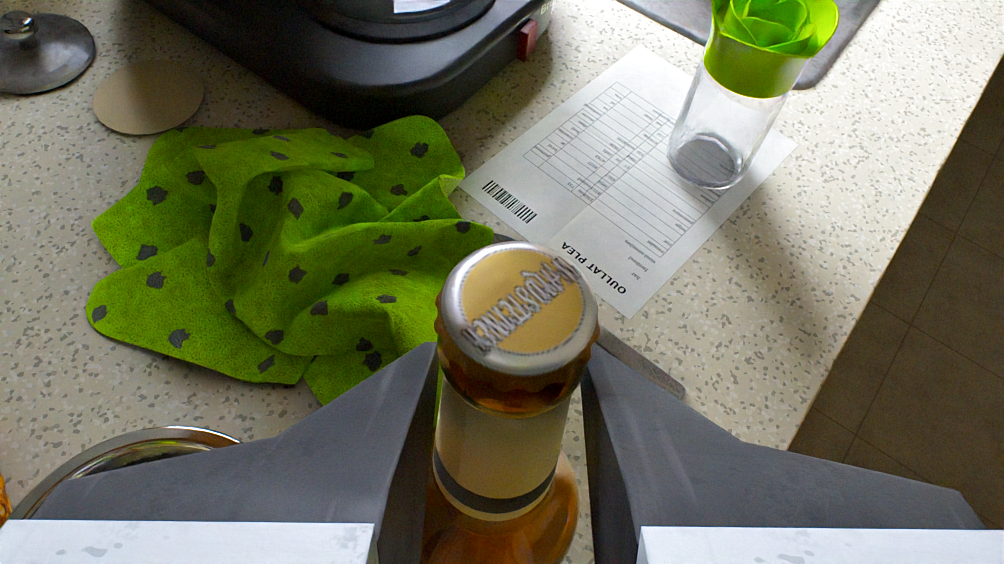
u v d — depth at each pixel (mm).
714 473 84
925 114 474
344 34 407
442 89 403
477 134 433
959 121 473
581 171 424
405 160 414
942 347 1461
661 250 399
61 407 326
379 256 366
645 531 72
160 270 347
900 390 1402
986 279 1561
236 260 350
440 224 362
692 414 101
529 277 108
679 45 490
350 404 103
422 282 351
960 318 1502
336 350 337
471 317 103
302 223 347
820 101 472
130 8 465
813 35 355
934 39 516
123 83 422
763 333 376
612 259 393
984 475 1324
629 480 82
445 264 367
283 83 414
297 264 325
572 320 104
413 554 101
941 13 533
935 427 1366
